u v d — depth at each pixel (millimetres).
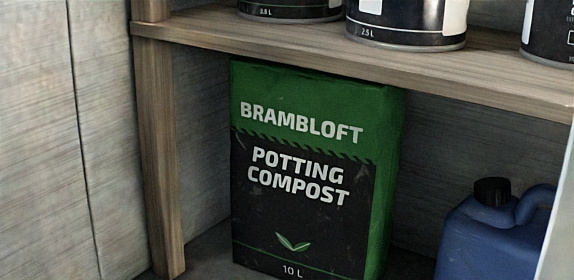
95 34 732
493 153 866
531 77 564
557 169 816
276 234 890
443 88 551
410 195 971
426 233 978
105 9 736
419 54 627
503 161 860
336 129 778
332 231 838
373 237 828
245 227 922
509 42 713
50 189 727
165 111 810
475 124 867
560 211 187
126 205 859
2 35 613
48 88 689
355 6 659
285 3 742
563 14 583
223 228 1068
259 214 896
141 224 897
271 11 749
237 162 884
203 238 1033
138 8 749
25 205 696
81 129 751
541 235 675
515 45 699
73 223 774
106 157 802
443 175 925
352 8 666
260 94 825
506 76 562
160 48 771
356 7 657
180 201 969
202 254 986
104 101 774
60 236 758
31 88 666
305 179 830
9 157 660
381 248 879
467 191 910
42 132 696
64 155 735
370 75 590
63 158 735
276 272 922
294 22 751
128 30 780
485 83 536
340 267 858
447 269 732
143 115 810
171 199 867
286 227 875
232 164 891
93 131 770
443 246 731
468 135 879
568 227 187
